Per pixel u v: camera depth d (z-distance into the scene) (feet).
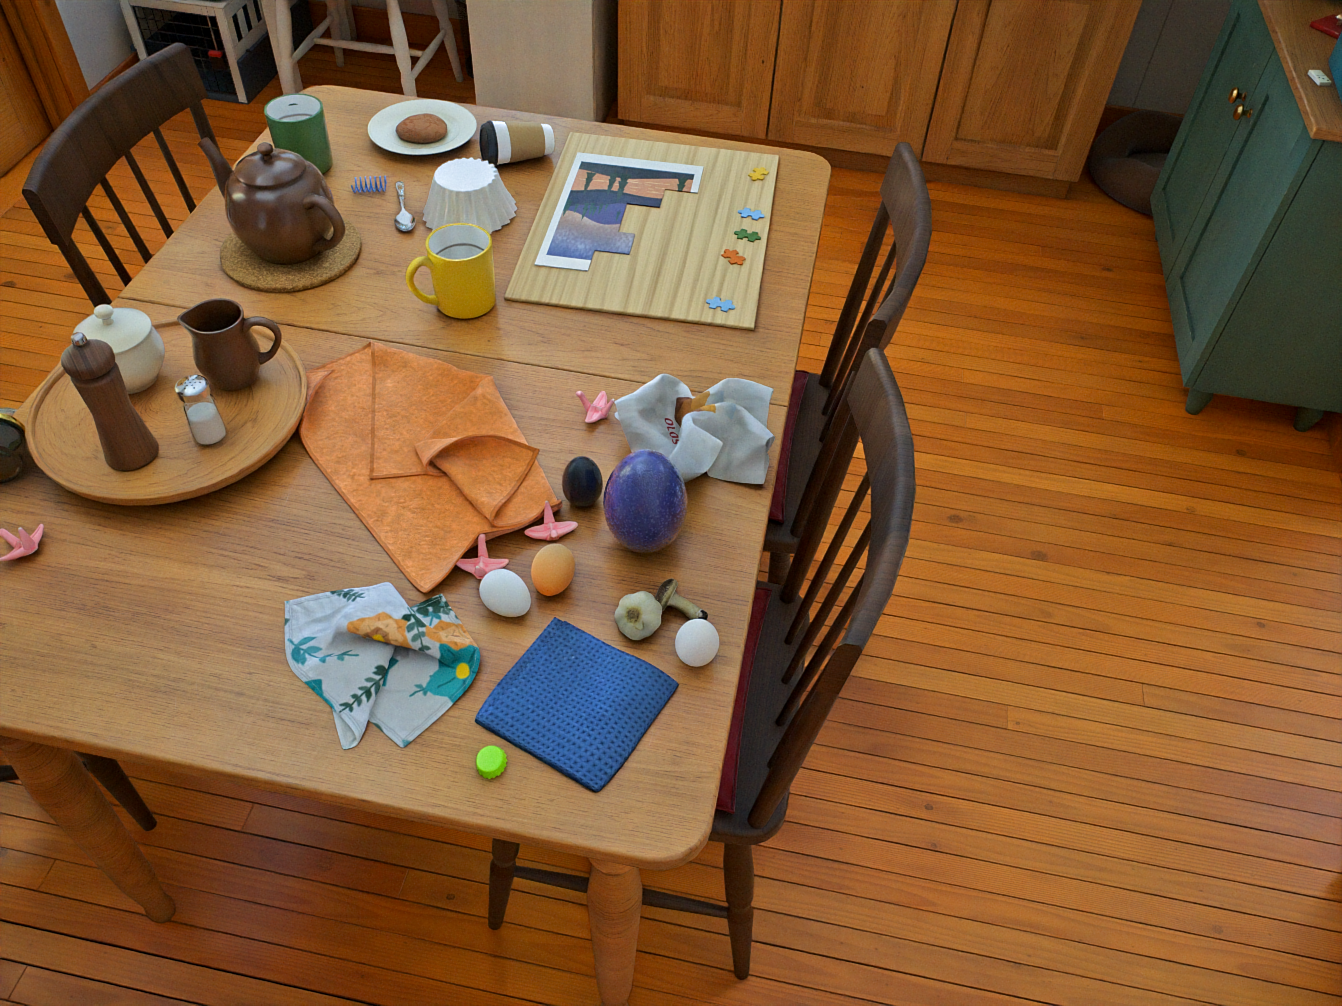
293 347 4.530
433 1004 5.148
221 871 5.533
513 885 5.546
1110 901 5.619
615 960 4.369
